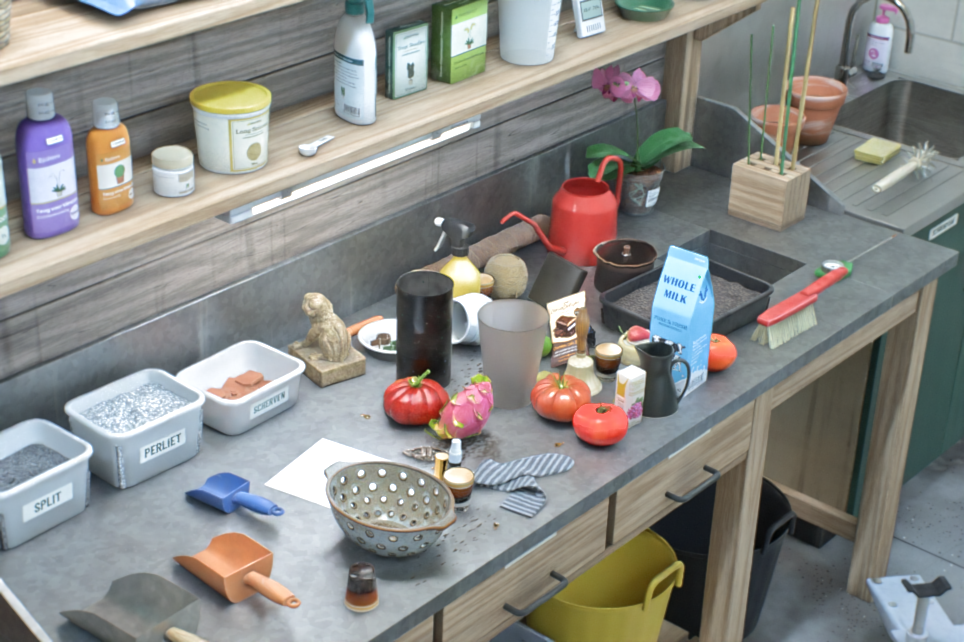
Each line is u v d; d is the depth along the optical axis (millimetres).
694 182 3974
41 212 2513
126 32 2444
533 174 3654
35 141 2463
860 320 3420
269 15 2936
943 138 4607
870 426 4051
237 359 3076
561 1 3552
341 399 3063
